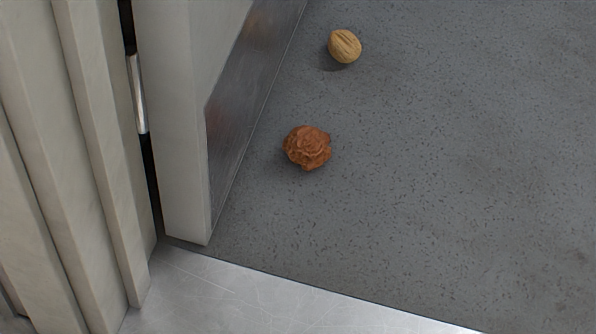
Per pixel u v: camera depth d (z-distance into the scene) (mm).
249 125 923
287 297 865
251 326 846
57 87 543
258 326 847
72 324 772
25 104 512
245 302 860
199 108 702
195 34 631
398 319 858
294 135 920
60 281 700
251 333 842
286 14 954
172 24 614
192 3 601
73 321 765
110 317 795
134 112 707
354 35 1014
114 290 786
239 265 883
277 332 844
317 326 850
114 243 741
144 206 811
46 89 527
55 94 543
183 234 874
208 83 708
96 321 784
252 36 816
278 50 967
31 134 539
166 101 694
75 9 507
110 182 659
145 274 831
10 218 622
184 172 775
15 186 576
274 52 947
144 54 652
